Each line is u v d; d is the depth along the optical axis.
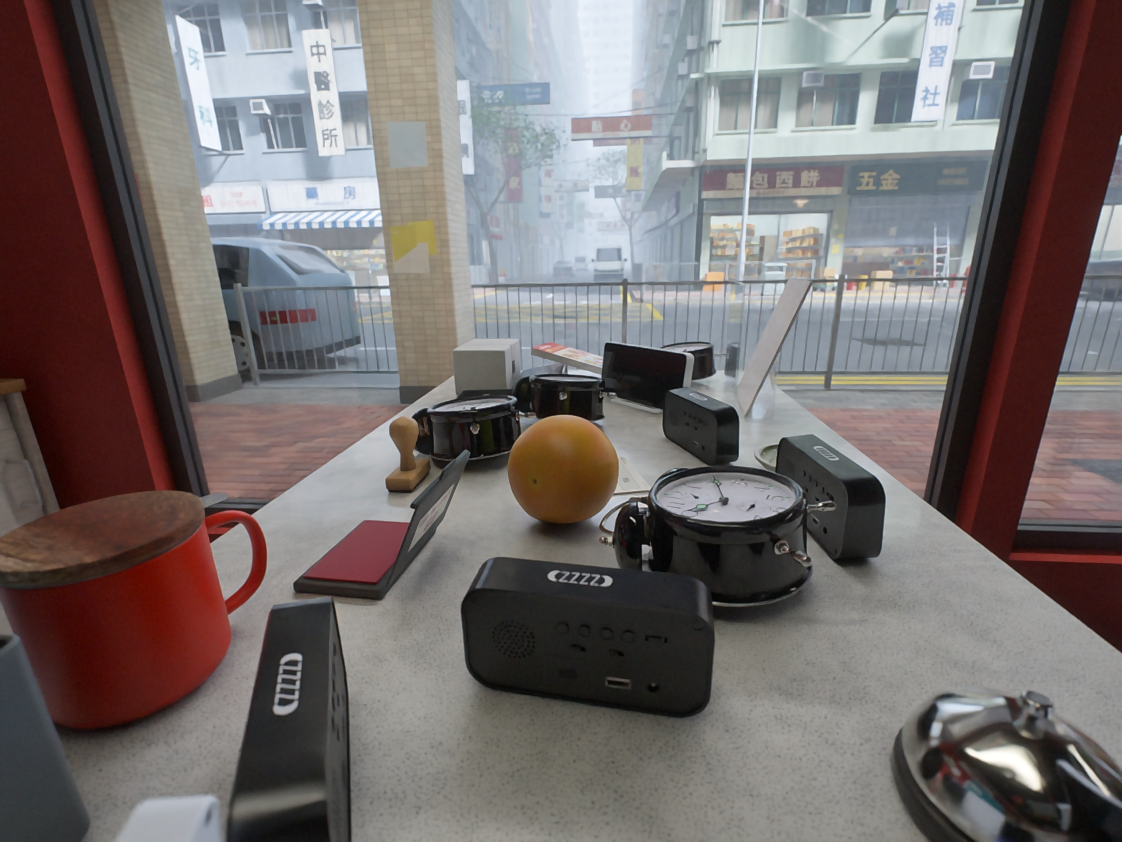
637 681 0.277
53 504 1.405
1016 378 1.139
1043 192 1.048
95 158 1.244
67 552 0.254
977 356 1.189
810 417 0.802
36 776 0.203
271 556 0.442
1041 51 1.014
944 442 1.274
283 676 0.217
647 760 0.255
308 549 0.452
